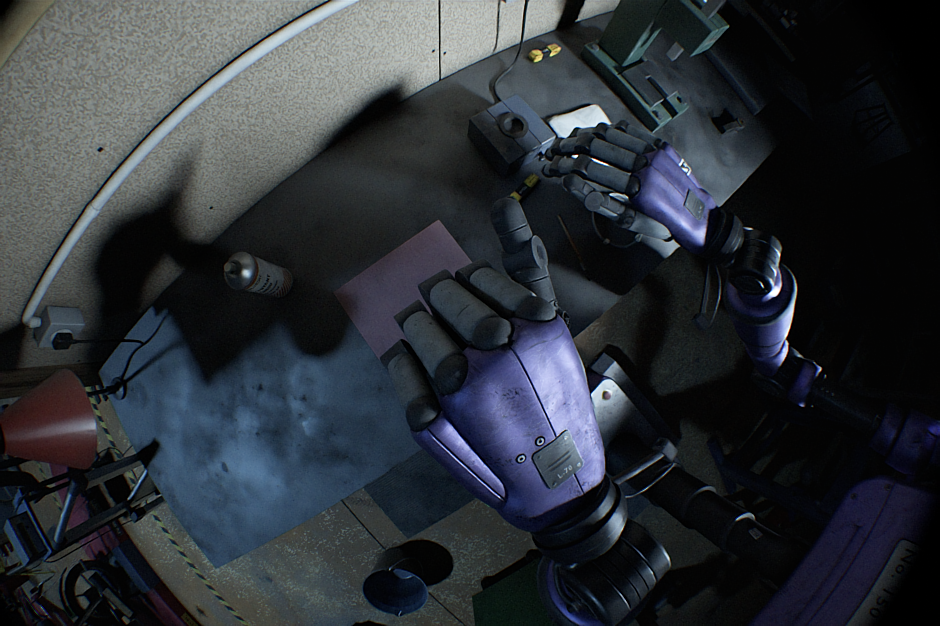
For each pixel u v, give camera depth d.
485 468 0.217
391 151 0.652
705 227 0.386
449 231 0.646
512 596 1.201
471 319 0.220
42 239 0.281
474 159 0.652
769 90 0.632
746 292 0.405
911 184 0.742
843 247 1.542
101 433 1.492
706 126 0.659
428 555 1.476
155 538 1.466
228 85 0.359
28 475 0.973
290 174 0.652
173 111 0.320
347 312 0.639
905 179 0.807
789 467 1.286
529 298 0.225
